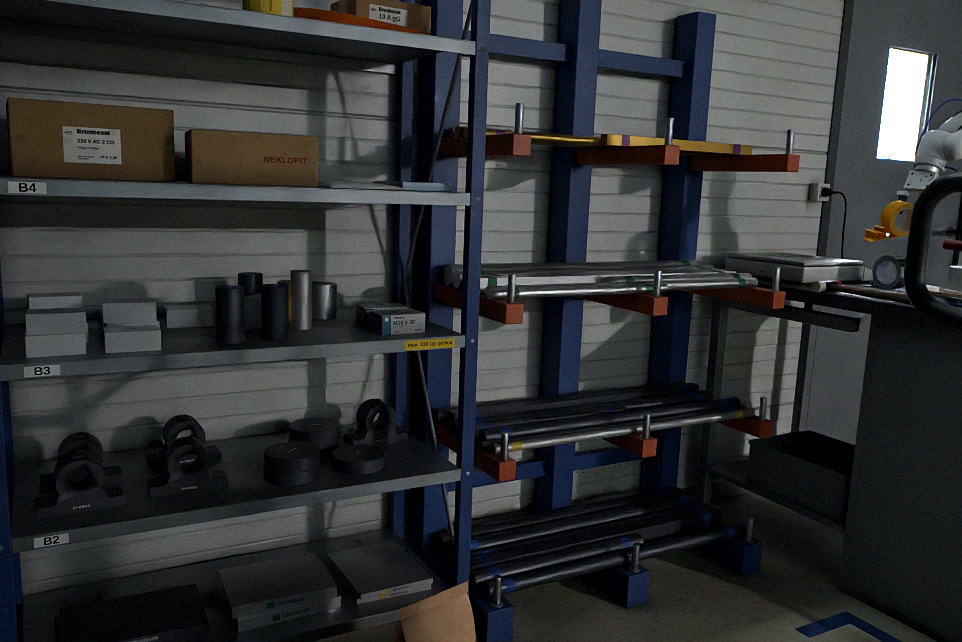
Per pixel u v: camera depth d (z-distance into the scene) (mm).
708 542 2501
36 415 1943
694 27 2583
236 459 2014
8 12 1686
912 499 2240
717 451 3121
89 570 2064
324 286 2073
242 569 2035
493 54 2368
